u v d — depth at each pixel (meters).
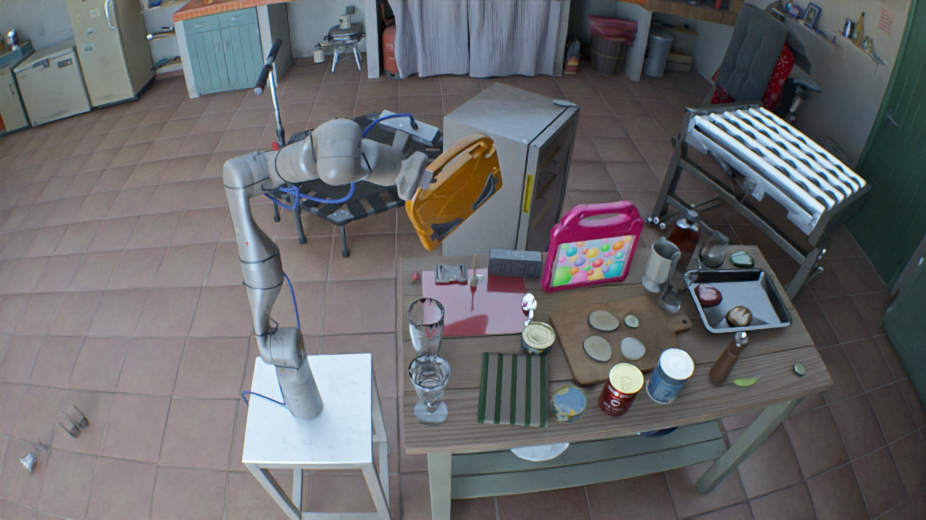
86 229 2.928
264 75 1.940
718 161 3.592
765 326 1.303
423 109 4.014
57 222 2.989
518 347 1.309
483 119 2.167
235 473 1.849
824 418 2.022
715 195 3.322
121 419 1.955
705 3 4.260
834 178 2.215
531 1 4.036
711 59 4.773
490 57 4.310
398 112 3.975
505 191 2.246
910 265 2.445
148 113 4.176
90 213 3.057
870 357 2.276
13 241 2.834
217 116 4.013
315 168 0.822
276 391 1.404
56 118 4.239
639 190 3.306
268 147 3.601
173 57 4.654
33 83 3.850
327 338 2.378
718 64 4.655
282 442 1.288
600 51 4.529
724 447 1.728
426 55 4.293
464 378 1.239
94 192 3.248
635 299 1.410
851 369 2.226
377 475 1.371
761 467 1.875
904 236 2.497
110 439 1.870
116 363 2.177
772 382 1.215
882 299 2.618
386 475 1.767
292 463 1.252
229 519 1.699
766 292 1.443
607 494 1.845
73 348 2.210
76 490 1.647
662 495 1.826
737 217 3.153
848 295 2.642
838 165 2.367
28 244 2.810
